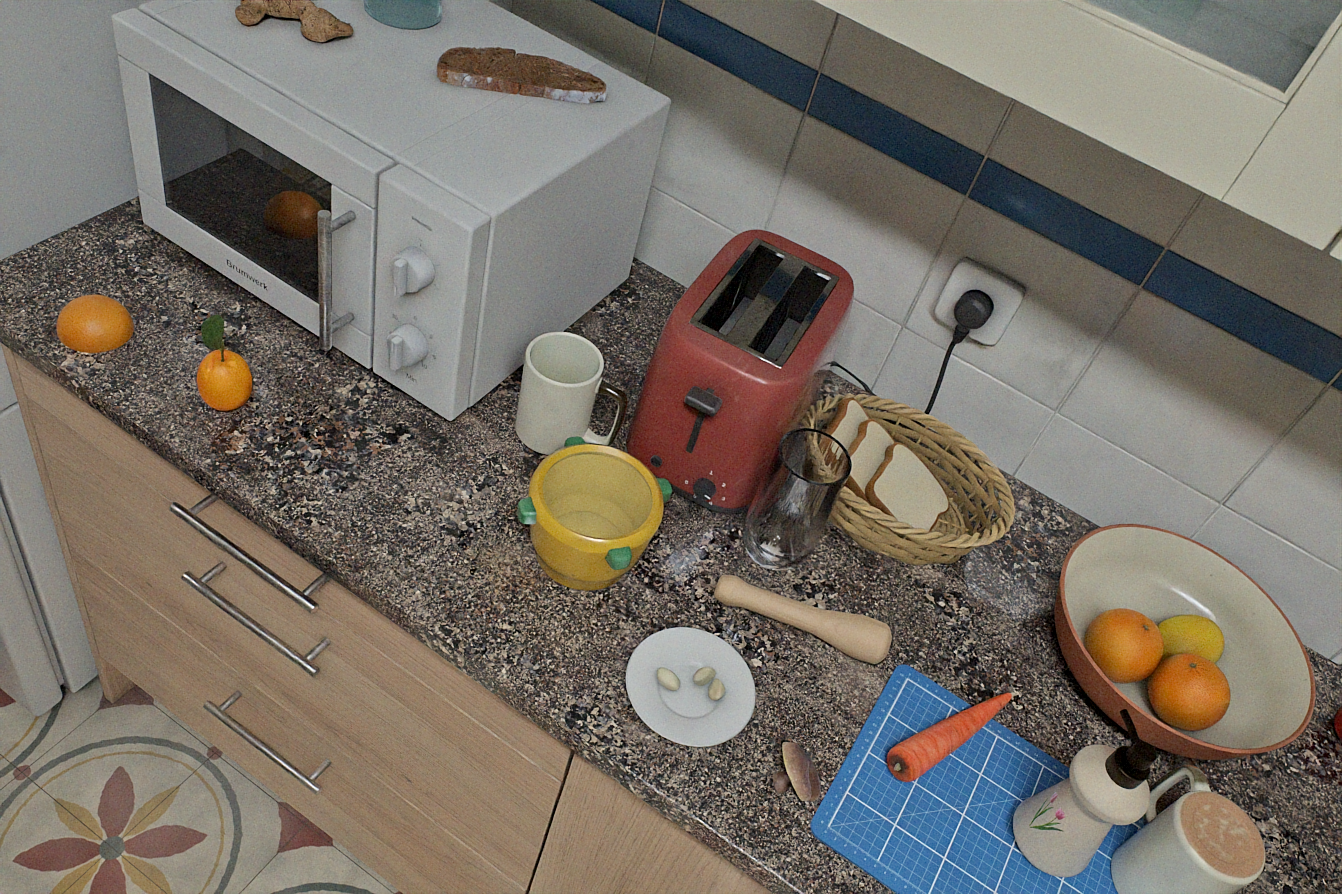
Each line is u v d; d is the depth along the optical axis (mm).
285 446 1112
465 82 1131
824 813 967
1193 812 920
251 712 1494
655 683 1010
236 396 1101
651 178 1287
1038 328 1214
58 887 1621
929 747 996
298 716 1409
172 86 1098
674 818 958
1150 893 943
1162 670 1097
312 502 1073
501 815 1246
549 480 1067
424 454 1146
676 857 1081
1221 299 1092
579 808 1133
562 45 1243
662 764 967
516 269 1103
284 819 1760
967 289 1213
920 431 1270
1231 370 1126
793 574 1148
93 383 1112
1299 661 1116
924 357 1314
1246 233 1045
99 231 1262
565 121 1137
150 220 1255
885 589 1162
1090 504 1304
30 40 1117
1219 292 1089
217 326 1102
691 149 1325
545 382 1104
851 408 1229
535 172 1063
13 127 1152
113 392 1110
